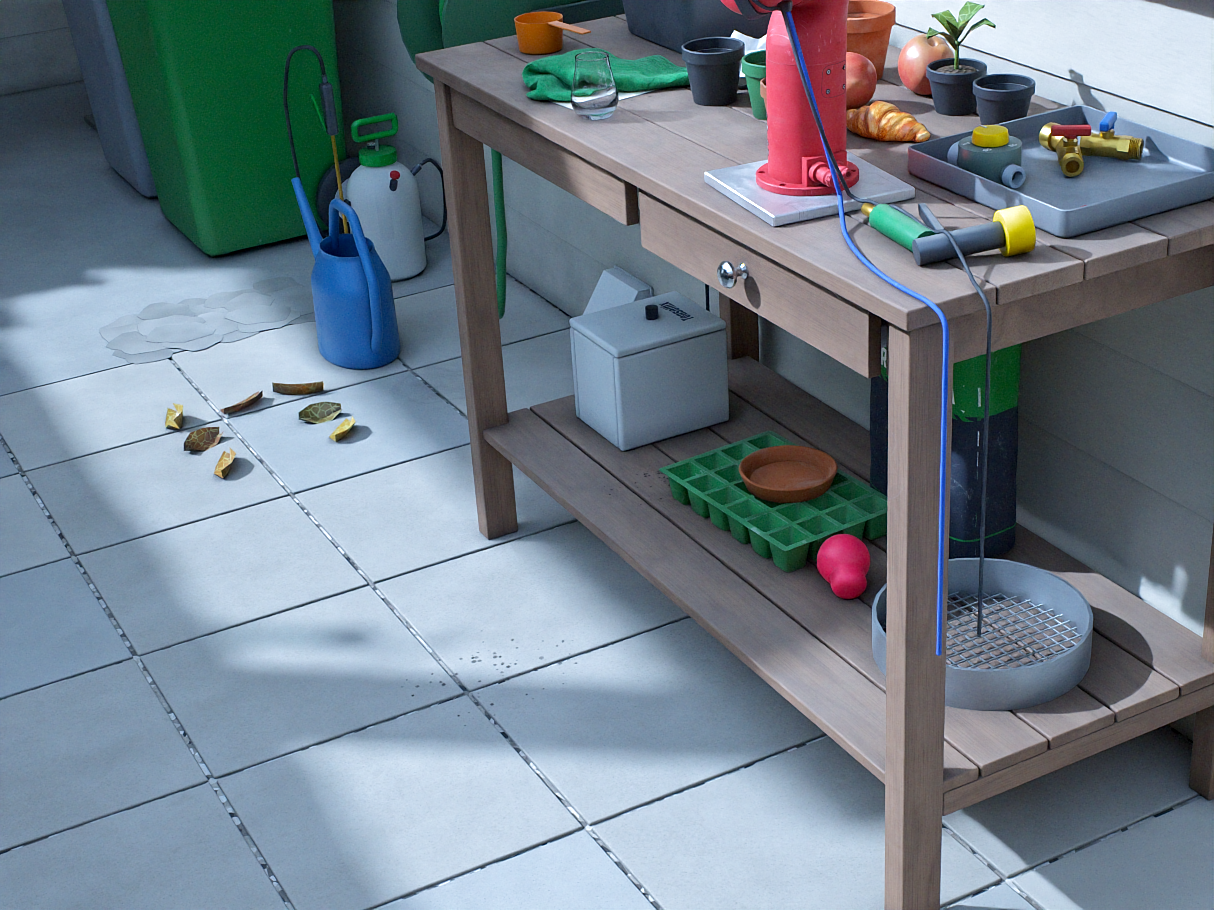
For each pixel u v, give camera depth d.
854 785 2.713
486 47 3.064
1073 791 2.672
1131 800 2.647
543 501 3.522
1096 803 2.646
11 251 4.883
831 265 2.147
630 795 2.722
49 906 2.581
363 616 3.198
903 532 2.175
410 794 2.754
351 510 3.534
